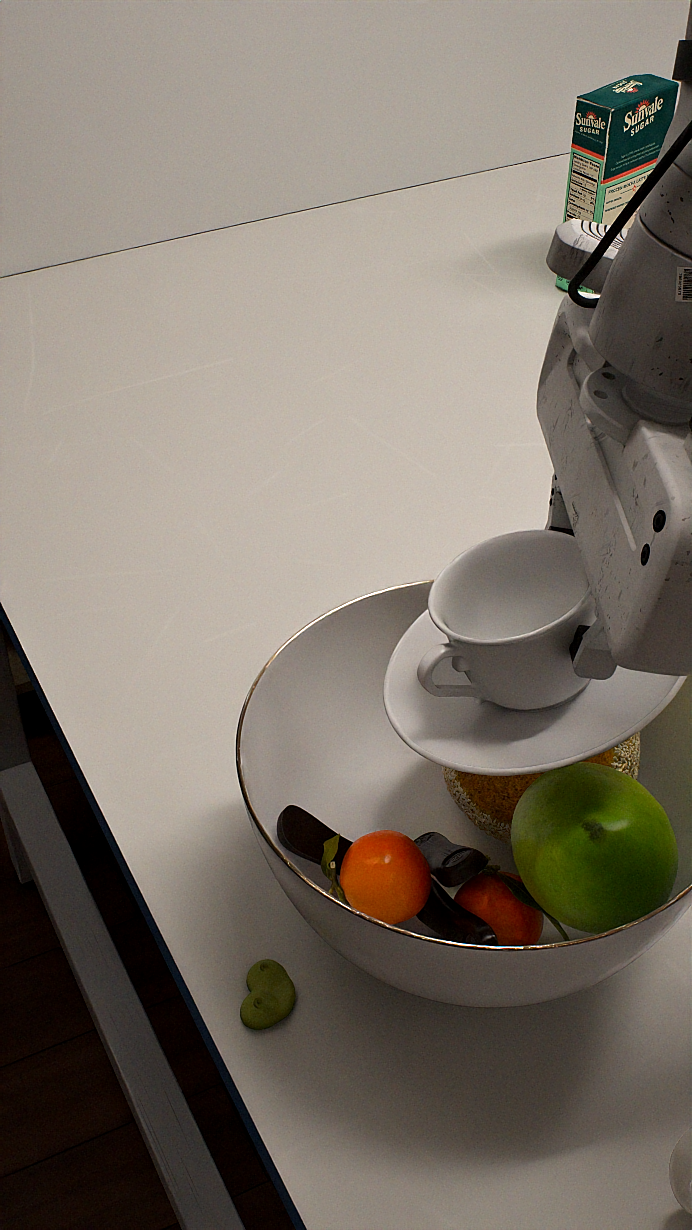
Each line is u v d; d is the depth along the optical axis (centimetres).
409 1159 62.7
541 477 102.6
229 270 127.2
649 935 59.6
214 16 120.7
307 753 73.9
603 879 59.9
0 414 109.2
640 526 53.1
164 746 82.1
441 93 135.8
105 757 81.5
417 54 132.0
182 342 117.4
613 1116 64.2
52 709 84.5
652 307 51.4
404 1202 61.1
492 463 103.9
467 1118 64.2
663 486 50.9
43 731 190.9
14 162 120.4
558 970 58.6
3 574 94.2
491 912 66.4
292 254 129.6
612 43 141.3
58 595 92.5
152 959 162.8
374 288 124.5
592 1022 68.0
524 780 71.7
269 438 106.5
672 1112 64.3
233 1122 147.2
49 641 89.1
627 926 57.7
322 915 60.5
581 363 62.5
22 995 159.1
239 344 117.1
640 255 51.6
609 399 56.4
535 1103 64.7
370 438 106.5
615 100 112.2
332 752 75.3
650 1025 67.9
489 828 72.5
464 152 141.2
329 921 60.4
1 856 174.4
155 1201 140.6
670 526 49.9
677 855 62.8
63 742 84.4
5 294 124.0
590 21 138.6
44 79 117.2
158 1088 126.0
